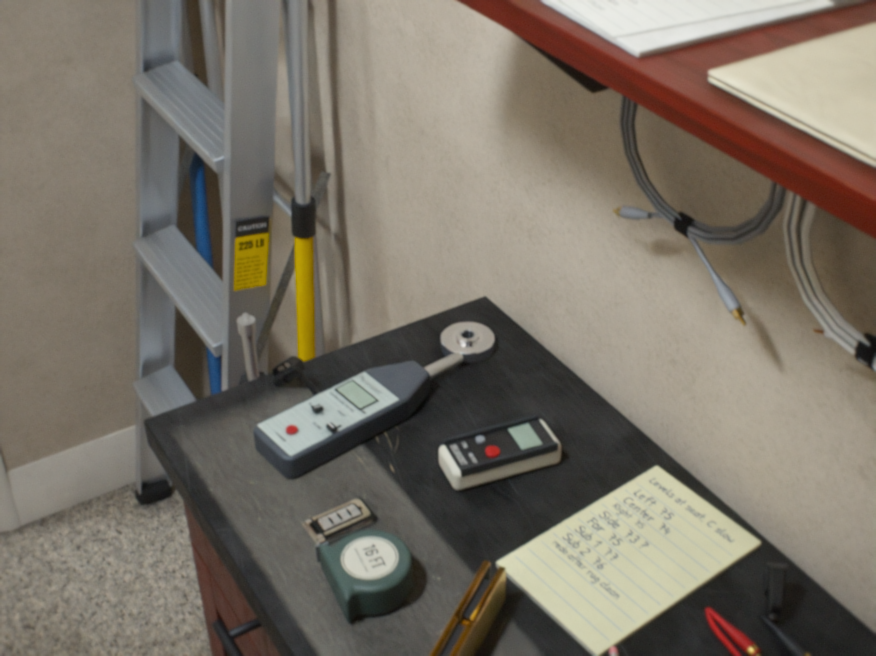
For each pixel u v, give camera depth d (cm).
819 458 99.8
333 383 125.2
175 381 211.2
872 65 64.5
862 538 98.4
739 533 106.4
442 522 108.6
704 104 62.3
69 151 196.0
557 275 126.7
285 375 122.7
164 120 190.4
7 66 183.6
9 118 187.9
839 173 56.1
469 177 136.5
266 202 164.0
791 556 107.3
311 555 105.4
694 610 100.0
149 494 229.0
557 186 121.2
